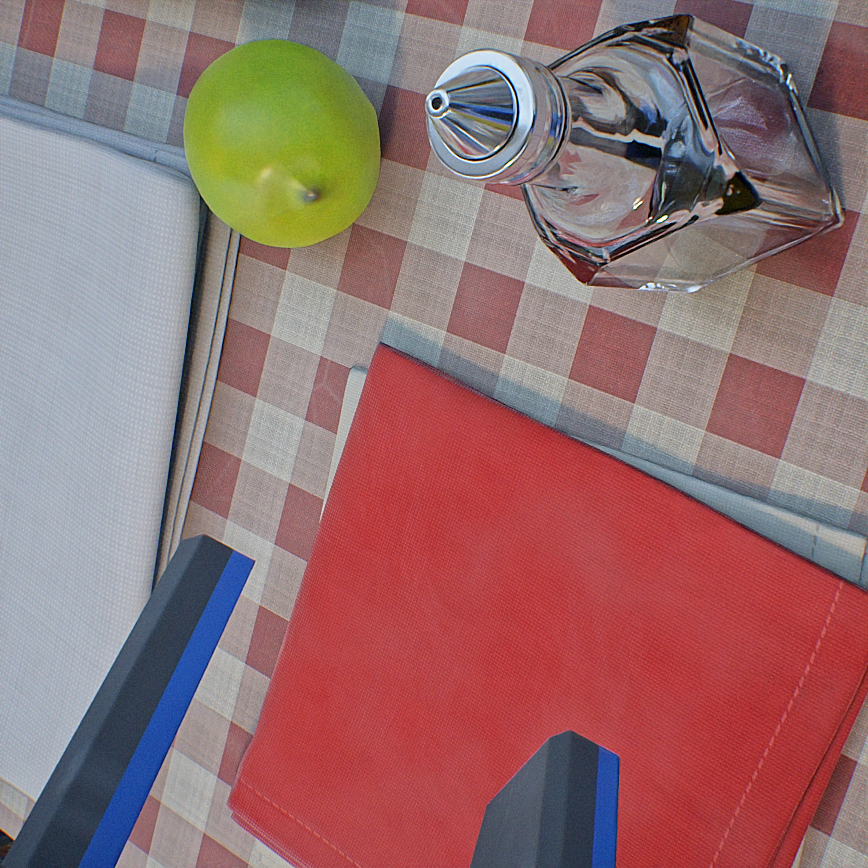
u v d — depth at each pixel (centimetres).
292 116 43.2
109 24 56.1
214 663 54.2
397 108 48.1
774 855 40.5
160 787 56.2
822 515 40.1
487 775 46.2
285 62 44.2
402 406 47.2
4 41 59.8
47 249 56.0
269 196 44.1
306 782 50.7
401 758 48.2
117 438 52.3
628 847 43.3
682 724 42.0
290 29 50.7
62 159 54.5
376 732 48.8
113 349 52.3
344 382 49.9
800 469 40.4
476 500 45.9
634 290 43.2
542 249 45.0
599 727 43.7
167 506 54.4
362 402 48.3
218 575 16.1
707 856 41.7
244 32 51.9
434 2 47.0
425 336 47.8
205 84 44.8
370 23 48.6
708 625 41.4
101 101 56.5
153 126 54.9
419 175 47.7
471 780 46.5
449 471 46.4
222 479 53.5
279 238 45.8
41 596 56.7
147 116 55.0
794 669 39.9
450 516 46.6
